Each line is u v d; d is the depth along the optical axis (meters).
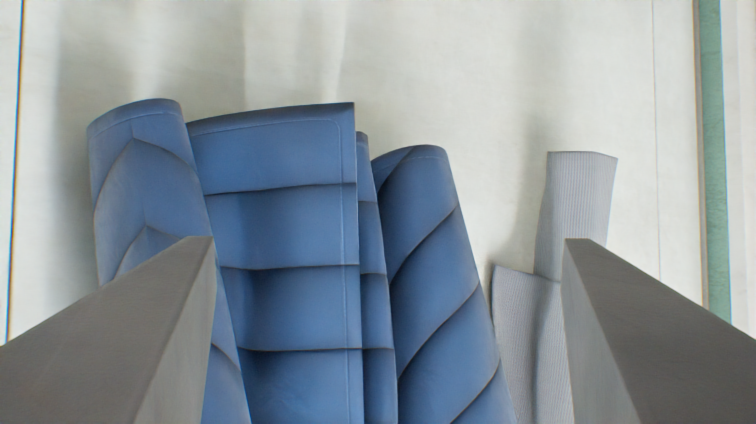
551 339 1.659
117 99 1.411
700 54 2.092
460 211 1.520
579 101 1.895
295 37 1.576
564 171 1.657
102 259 1.275
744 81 2.044
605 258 0.125
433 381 1.426
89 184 1.378
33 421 0.090
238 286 1.372
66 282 1.349
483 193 1.749
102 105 1.398
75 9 1.391
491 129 1.773
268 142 1.358
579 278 0.120
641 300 0.114
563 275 0.131
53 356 0.101
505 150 1.785
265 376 1.341
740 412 0.092
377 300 1.414
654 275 1.960
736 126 2.030
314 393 1.316
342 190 1.332
